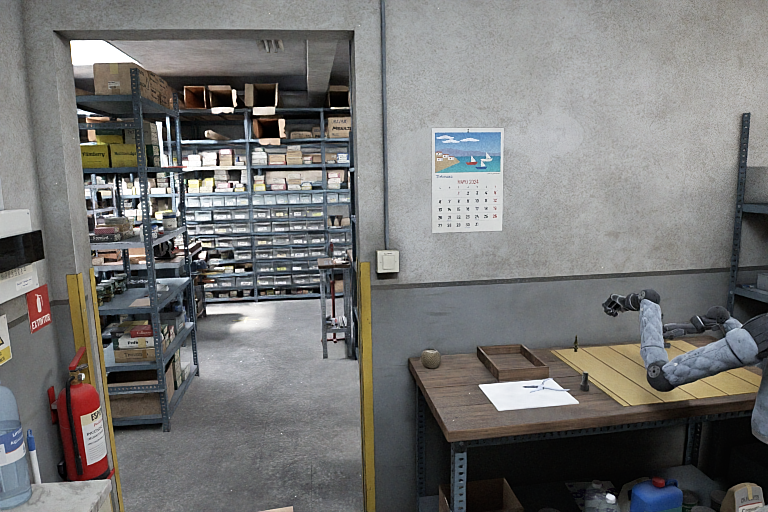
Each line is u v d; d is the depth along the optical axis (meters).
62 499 1.198
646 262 2.258
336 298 6.847
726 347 1.394
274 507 2.554
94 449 1.893
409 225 2.085
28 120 1.803
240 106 6.843
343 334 5.318
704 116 2.186
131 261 4.820
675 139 2.184
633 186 2.192
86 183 7.497
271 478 2.805
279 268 6.665
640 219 2.221
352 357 4.651
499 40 2.016
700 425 2.390
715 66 2.157
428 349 2.077
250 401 3.776
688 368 1.476
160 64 5.591
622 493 2.007
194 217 6.424
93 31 1.833
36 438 1.767
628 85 2.117
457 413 1.661
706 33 2.128
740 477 2.383
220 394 3.903
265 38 2.021
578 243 2.199
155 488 2.716
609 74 2.099
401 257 2.101
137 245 3.122
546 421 1.593
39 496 1.208
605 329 2.283
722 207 2.268
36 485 1.253
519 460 2.330
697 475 2.358
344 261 4.562
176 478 2.808
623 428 1.671
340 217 6.946
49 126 1.843
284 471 2.871
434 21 1.970
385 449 2.230
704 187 2.240
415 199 2.072
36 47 1.794
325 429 3.344
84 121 7.147
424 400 2.203
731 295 2.319
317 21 1.913
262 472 2.863
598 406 1.682
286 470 2.881
